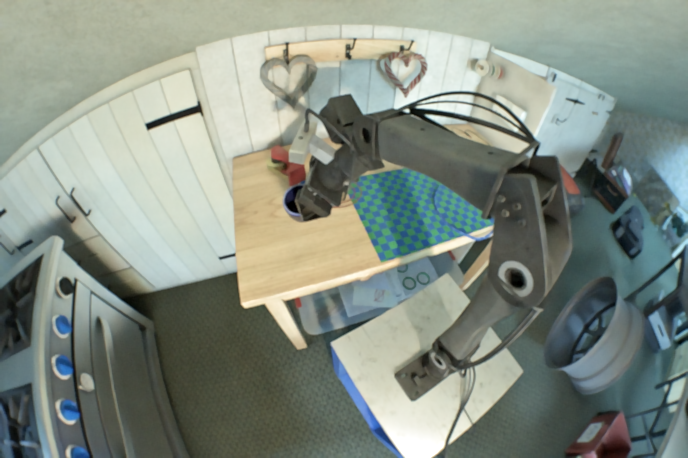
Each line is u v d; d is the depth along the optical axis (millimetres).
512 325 1179
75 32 165
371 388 444
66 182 536
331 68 700
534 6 369
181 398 885
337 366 657
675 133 1174
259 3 389
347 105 379
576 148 1617
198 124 671
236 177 748
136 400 577
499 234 188
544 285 160
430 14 536
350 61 698
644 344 893
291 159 385
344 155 398
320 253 584
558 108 1136
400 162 284
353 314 1089
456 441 819
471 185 207
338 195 465
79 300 522
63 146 450
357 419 915
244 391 963
